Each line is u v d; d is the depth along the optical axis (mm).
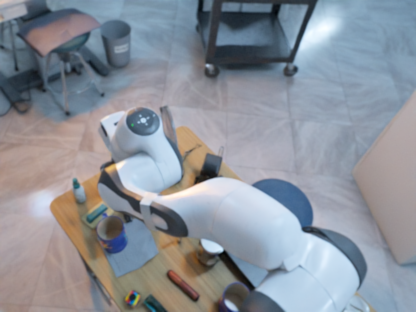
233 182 610
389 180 2079
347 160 2486
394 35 3424
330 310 513
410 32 3485
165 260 1179
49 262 1864
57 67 2530
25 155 2206
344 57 3138
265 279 549
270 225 520
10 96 2388
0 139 2249
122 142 768
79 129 2365
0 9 1826
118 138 773
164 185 771
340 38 3291
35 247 1899
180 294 1124
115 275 1133
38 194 2071
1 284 1777
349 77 2993
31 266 1842
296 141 2529
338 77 2976
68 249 1913
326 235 562
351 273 541
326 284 518
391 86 2991
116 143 813
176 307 1101
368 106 2820
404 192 1976
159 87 2668
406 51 3299
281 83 2851
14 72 2581
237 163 2361
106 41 2541
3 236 1911
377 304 1943
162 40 2976
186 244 1218
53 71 2530
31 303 1745
